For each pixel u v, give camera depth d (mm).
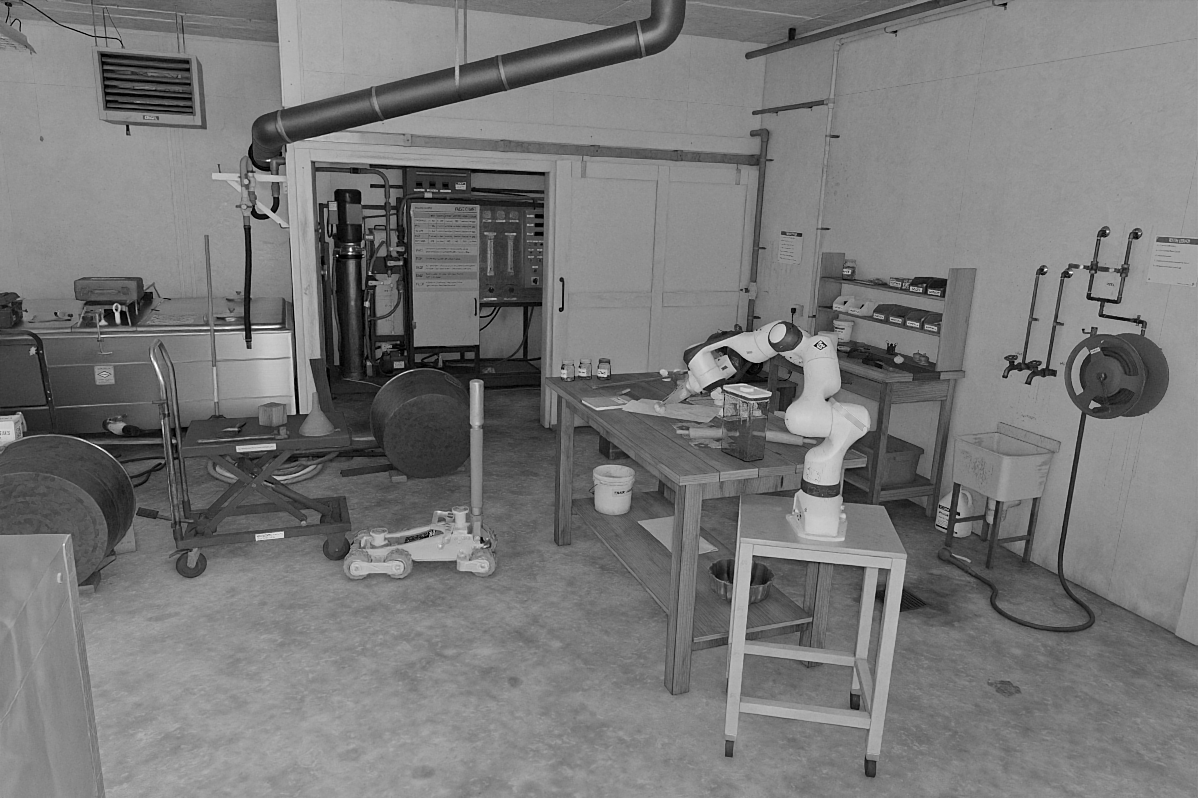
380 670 3001
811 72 5620
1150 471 3532
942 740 2718
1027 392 4103
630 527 3827
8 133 6315
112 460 3641
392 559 3670
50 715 599
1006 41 4109
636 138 5899
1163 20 3378
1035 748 2695
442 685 2923
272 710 2751
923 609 3601
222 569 3742
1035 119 3975
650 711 2817
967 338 4448
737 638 2490
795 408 2449
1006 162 4148
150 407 5310
